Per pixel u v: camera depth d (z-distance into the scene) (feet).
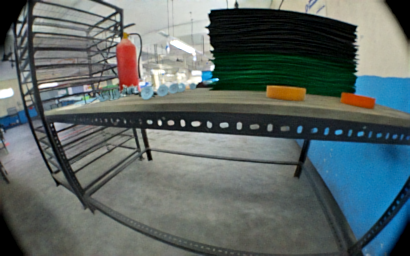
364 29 1.392
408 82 0.788
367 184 1.544
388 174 1.131
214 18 1.226
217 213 2.632
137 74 2.993
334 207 2.219
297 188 3.034
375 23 1.094
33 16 1.017
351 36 0.917
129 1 7.422
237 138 6.280
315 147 3.842
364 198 1.534
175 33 14.214
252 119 0.693
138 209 2.686
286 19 1.088
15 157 4.208
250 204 2.787
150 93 1.059
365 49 1.520
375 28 1.134
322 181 3.082
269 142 5.707
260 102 0.686
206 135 6.776
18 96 14.355
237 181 3.567
